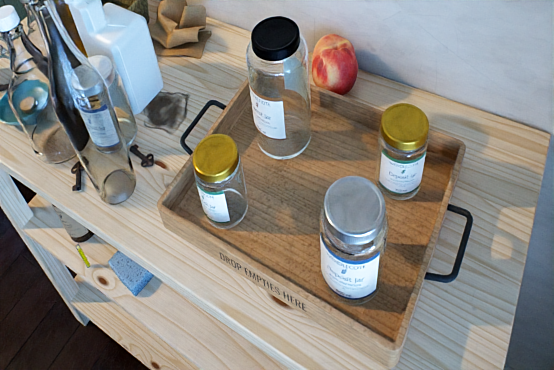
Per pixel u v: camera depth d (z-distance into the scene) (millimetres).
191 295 663
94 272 1111
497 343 568
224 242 646
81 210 768
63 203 782
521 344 1084
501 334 574
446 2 728
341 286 586
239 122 833
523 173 708
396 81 867
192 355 966
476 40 735
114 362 1446
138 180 792
